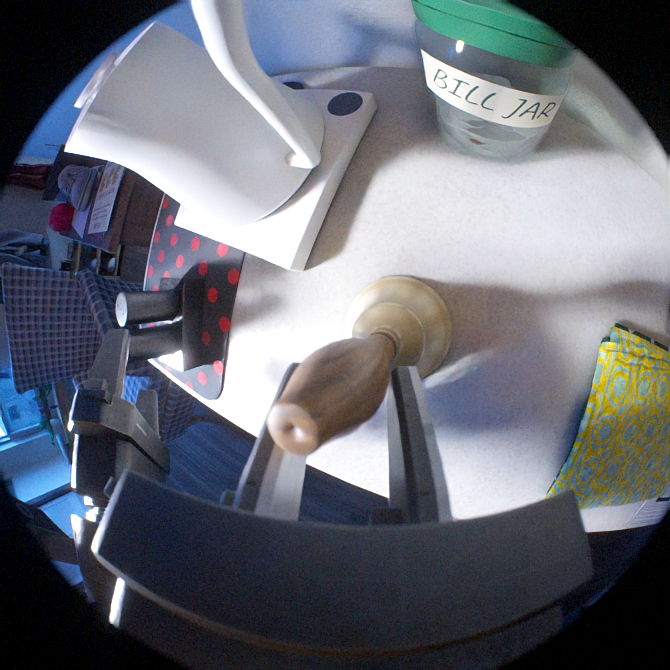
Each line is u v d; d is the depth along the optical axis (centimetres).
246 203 16.8
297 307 22.4
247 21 10.3
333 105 16.5
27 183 46.8
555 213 14.3
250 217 18.5
